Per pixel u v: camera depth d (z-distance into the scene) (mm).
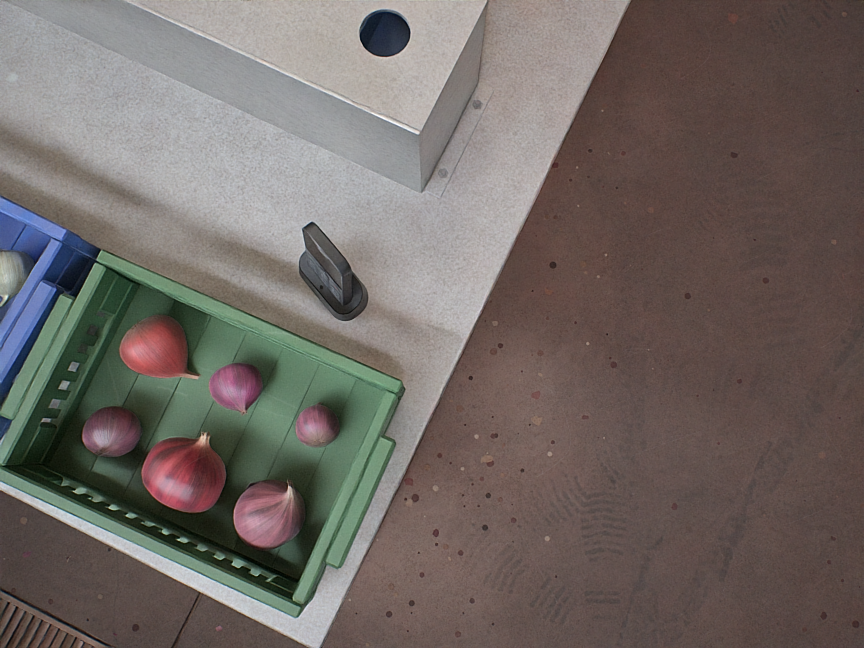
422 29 668
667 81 1742
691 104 1734
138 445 750
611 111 1731
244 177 809
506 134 817
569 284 1670
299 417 726
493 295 1666
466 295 790
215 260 796
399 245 798
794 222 1692
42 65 828
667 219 1693
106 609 1566
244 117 820
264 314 787
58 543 1586
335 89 660
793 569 1580
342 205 805
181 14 670
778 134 1723
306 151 814
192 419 754
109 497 725
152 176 809
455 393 1634
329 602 744
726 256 1680
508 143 815
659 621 1564
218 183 808
